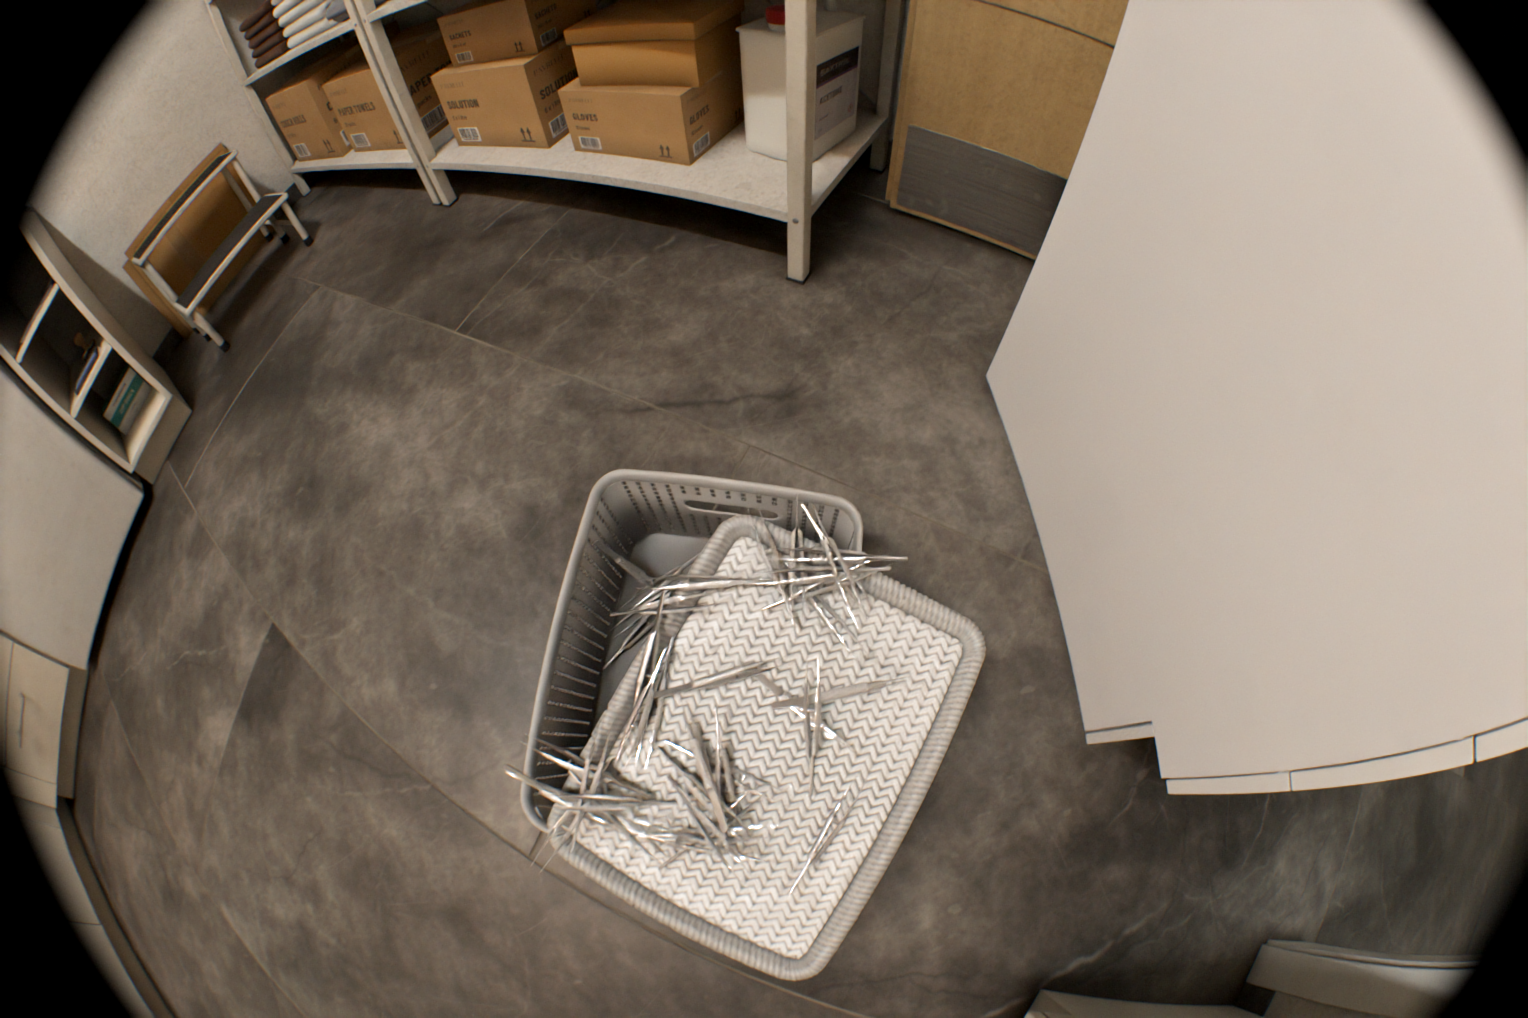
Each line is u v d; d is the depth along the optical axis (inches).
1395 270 5.88
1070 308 21.13
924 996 18.84
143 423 27.64
